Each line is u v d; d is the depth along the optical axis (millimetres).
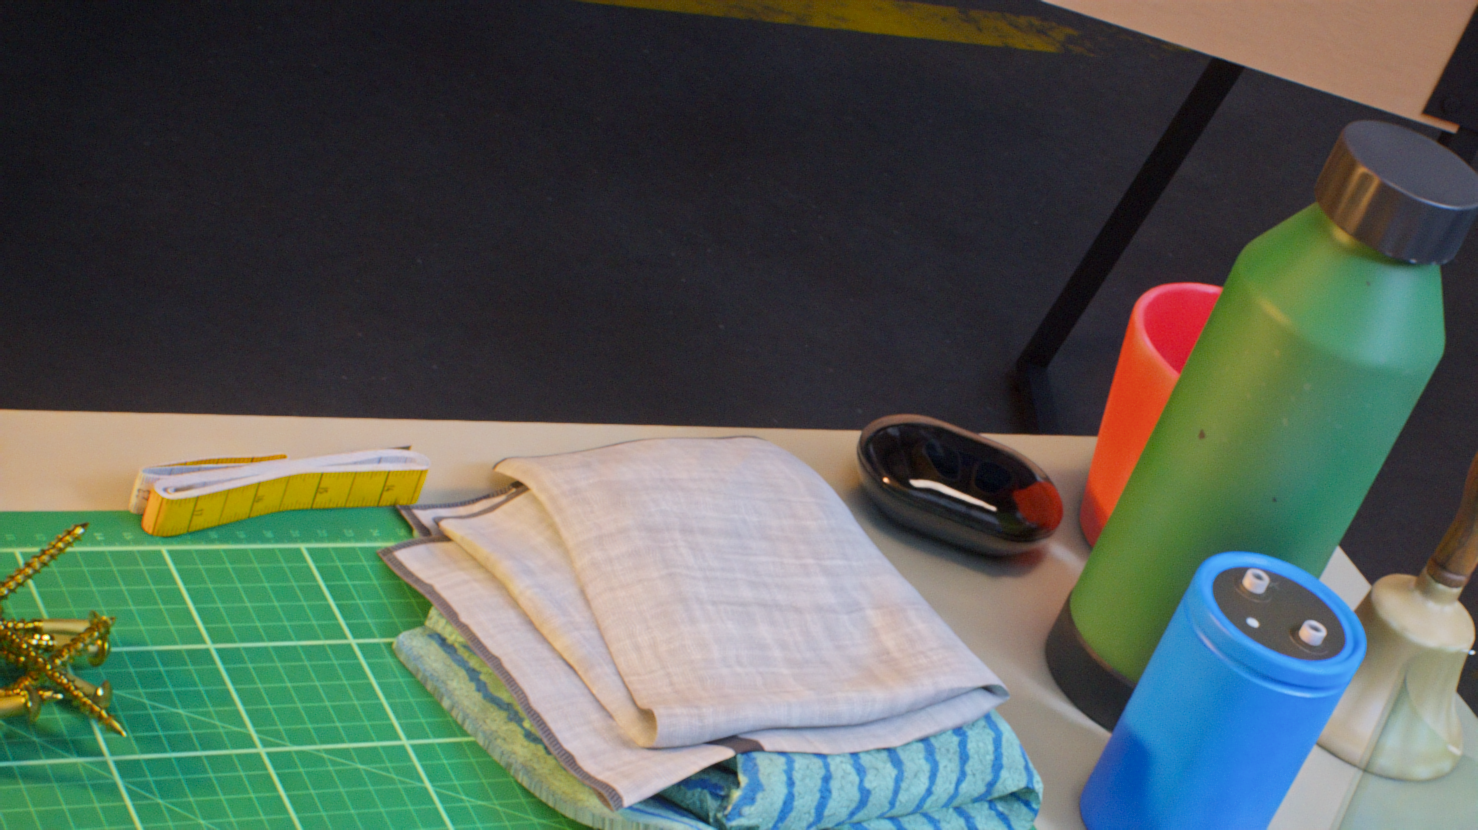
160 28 2884
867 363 2885
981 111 3377
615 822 1041
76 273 2540
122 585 1072
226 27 2929
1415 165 1129
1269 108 3662
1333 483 1162
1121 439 1286
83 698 994
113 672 1037
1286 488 1159
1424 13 2092
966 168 3261
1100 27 3664
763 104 3205
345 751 1049
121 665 1041
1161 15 2077
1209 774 1129
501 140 2954
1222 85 2648
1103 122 3468
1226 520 1169
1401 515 3032
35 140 2667
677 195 2996
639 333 2782
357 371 2578
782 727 1079
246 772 1023
